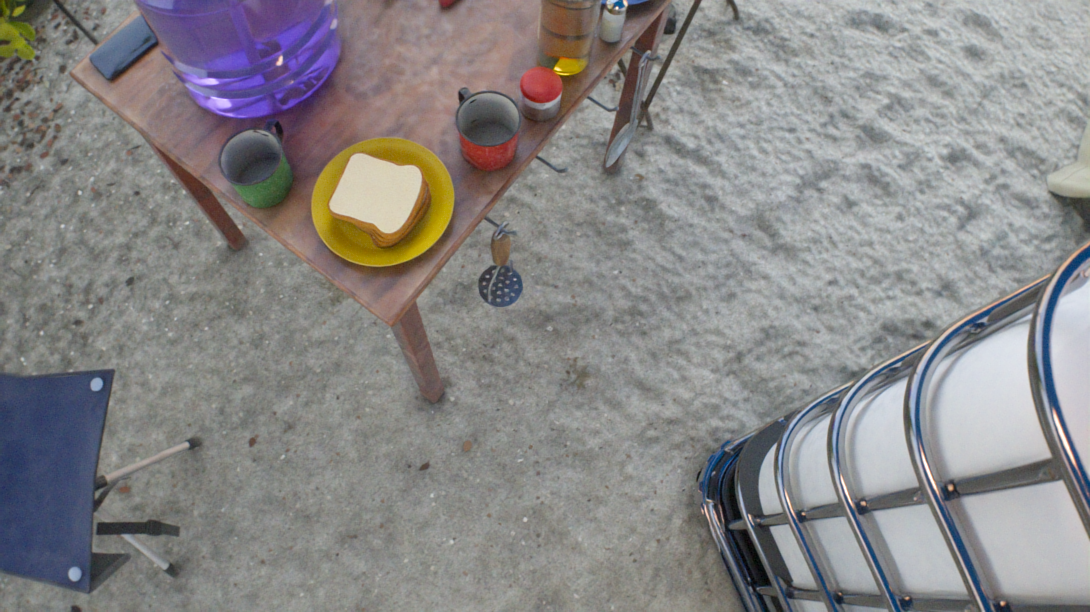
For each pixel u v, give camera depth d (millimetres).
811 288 1859
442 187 1041
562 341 1768
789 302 1842
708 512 1551
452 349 1743
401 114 1095
